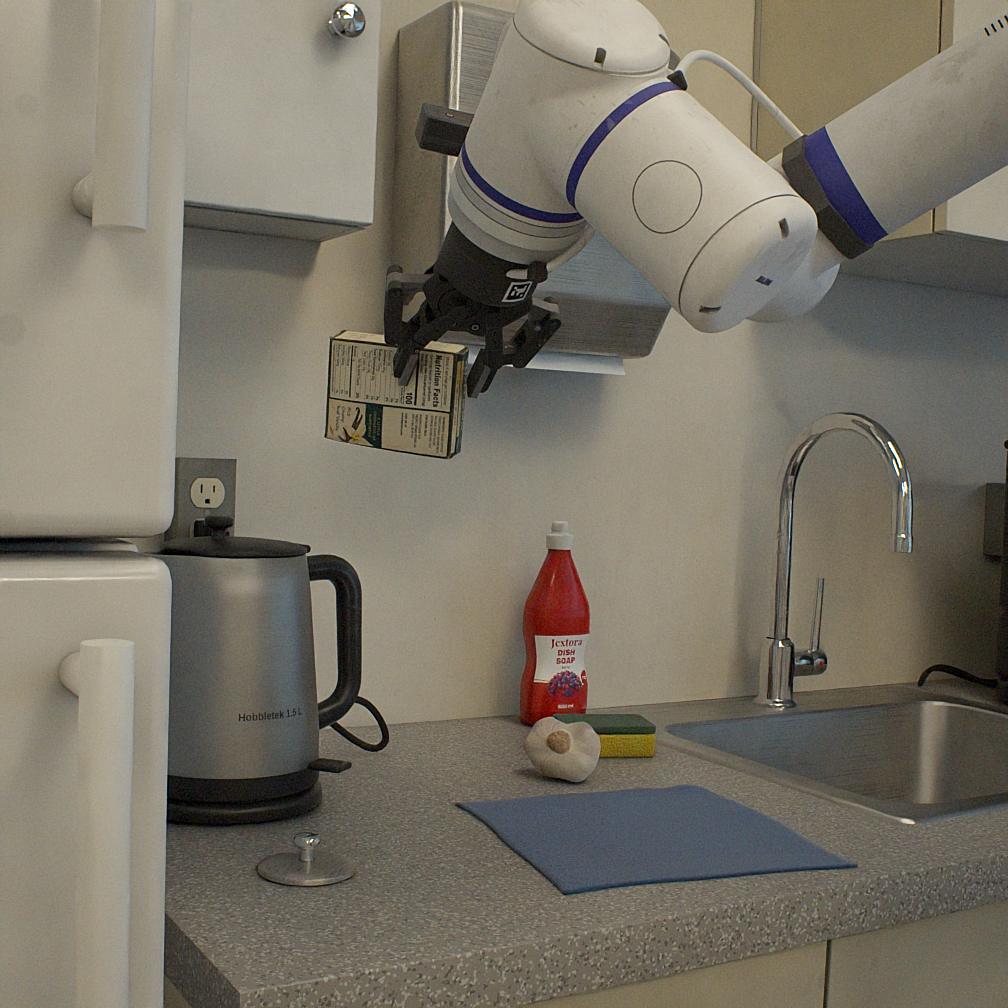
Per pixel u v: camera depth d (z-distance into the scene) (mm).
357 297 1418
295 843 932
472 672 1512
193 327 1330
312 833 940
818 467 1764
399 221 1408
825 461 1769
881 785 1667
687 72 1624
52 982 589
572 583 1481
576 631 1478
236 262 1349
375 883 920
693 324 811
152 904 612
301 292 1386
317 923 837
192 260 1326
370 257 1424
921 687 1823
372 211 1281
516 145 847
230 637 1044
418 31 1377
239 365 1356
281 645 1064
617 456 1598
